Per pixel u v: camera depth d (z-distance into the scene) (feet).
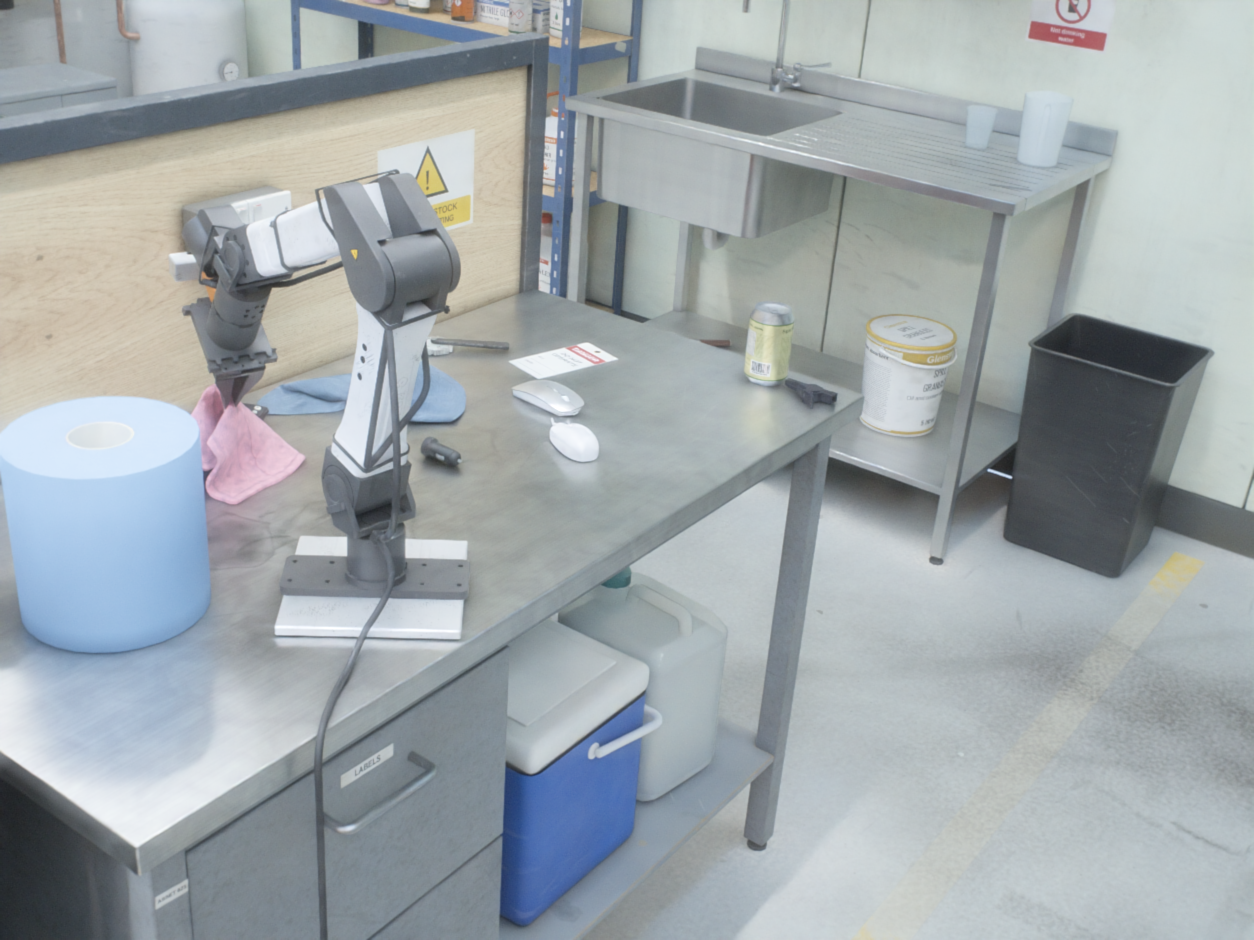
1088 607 10.952
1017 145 11.463
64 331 5.748
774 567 11.170
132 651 4.757
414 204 4.544
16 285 5.509
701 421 6.683
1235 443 11.585
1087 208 11.531
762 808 8.113
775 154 10.916
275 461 5.967
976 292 12.475
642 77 13.769
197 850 4.332
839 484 12.520
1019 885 8.169
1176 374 11.421
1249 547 11.790
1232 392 11.466
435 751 5.211
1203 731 9.618
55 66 14.987
